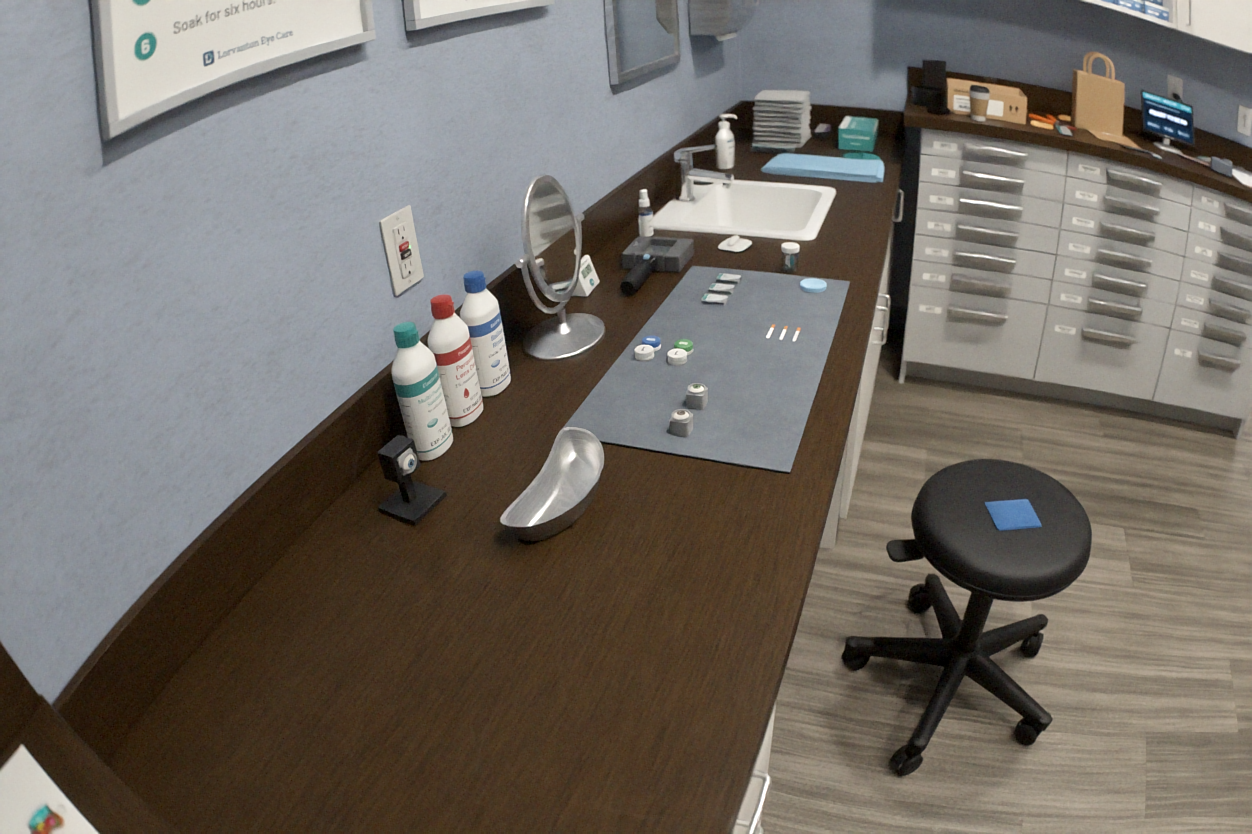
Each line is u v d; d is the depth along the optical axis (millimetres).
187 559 701
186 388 699
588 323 1291
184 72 583
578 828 554
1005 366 2363
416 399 946
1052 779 1256
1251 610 1475
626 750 618
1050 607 1653
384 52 891
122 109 519
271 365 820
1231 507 1831
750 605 752
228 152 690
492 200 1223
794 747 1429
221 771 584
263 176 750
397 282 1018
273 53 696
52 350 516
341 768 601
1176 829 1042
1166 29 1809
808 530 840
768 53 2505
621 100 1647
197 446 724
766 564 800
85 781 422
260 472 825
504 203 1260
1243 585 1558
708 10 1941
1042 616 1519
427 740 631
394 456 858
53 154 459
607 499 911
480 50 1098
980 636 1408
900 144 2396
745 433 1001
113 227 564
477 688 682
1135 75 1984
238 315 757
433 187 1063
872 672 1569
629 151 1739
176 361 680
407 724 646
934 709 1349
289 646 727
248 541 791
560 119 1394
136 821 403
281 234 798
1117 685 1415
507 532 871
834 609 1737
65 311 525
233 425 774
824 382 1105
